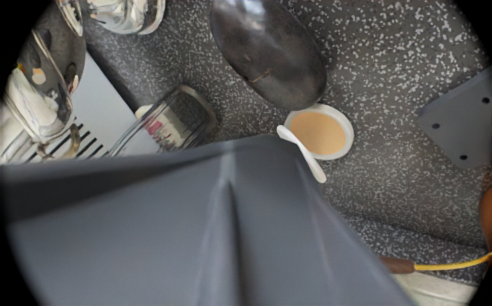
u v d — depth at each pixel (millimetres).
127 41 277
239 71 169
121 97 415
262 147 61
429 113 153
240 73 170
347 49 160
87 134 347
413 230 284
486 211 171
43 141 150
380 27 138
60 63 133
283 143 69
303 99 164
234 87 250
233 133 321
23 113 113
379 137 205
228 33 148
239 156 54
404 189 238
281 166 58
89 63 327
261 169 53
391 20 131
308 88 157
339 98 196
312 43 148
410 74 150
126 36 270
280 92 163
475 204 199
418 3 115
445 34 119
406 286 258
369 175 250
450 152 166
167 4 204
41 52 108
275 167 56
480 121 135
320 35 162
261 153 59
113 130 383
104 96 358
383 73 160
